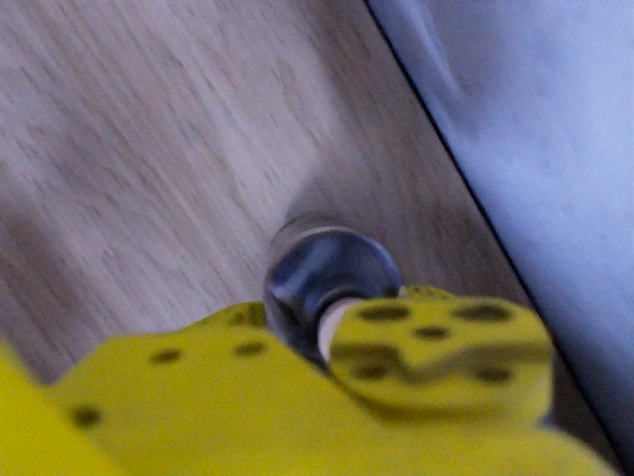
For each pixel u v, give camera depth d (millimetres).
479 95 153
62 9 178
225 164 190
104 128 185
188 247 193
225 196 192
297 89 190
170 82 185
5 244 186
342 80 191
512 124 145
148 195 189
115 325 194
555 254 168
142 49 183
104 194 188
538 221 165
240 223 194
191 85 186
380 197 198
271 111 190
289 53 188
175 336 51
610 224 128
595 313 166
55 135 183
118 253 191
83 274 190
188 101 186
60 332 192
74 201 187
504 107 143
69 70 181
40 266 188
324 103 191
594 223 135
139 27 182
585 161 122
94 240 189
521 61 123
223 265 195
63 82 181
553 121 125
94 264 190
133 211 189
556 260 170
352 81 191
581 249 149
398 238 200
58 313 191
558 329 206
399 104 194
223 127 189
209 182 191
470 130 174
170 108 186
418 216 200
